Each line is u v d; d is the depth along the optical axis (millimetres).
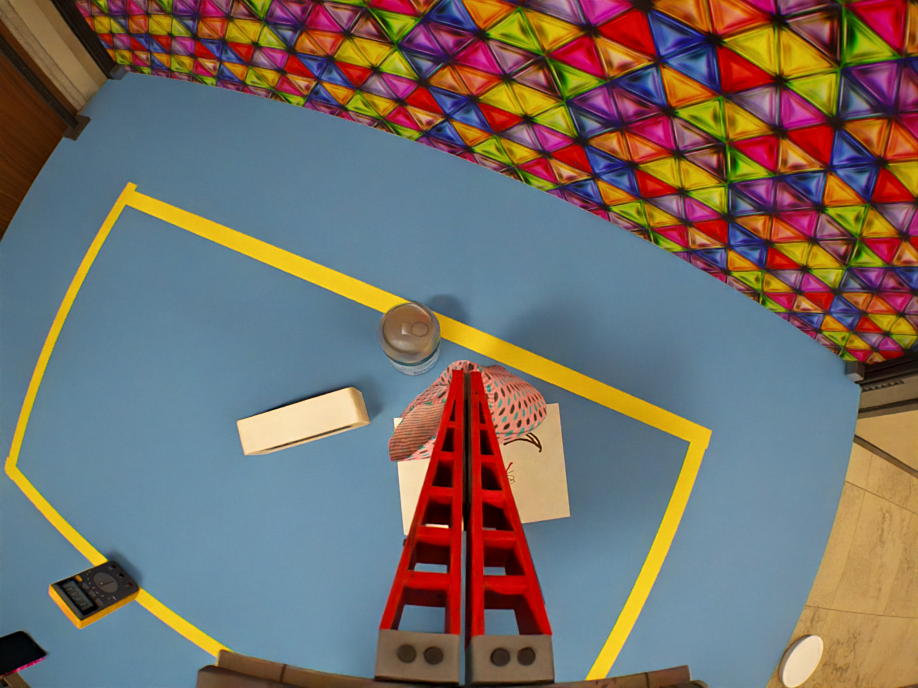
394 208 610
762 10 227
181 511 501
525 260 601
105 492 496
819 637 1222
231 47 536
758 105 317
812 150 321
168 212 597
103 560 471
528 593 103
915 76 173
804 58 242
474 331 575
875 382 546
